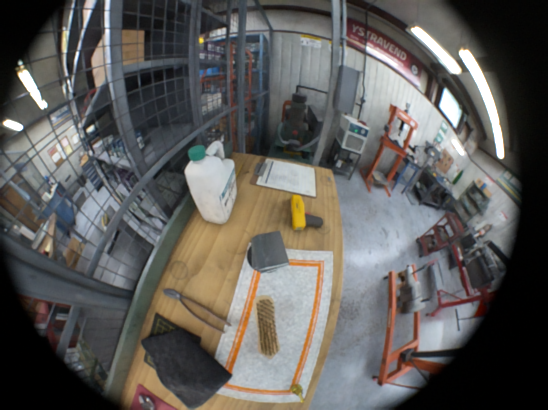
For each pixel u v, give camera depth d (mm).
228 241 442
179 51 307
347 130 1535
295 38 1084
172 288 278
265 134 2409
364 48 729
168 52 301
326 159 2488
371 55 758
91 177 1298
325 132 726
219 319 220
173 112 553
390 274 665
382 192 1839
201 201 397
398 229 1199
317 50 1144
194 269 351
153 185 357
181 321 190
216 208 412
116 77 107
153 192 391
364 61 899
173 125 579
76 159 1243
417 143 1243
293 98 1001
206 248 415
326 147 2322
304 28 950
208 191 359
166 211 473
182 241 421
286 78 1676
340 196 1787
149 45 238
